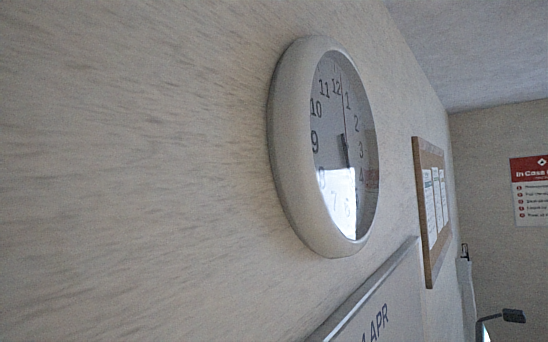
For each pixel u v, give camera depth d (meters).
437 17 0.982
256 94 0.314
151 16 0.217
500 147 2.488
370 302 0.508
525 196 2.400
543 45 1.282
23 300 0.142
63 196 0.161
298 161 0.306
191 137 0.238
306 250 0.370
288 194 0.317
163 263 0.207
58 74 0.164
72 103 0.168
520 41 1.222
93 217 0.172
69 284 0.159
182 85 0.235
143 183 0.200
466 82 1.734
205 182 0.245
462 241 2.639
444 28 1.061
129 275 0.186
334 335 0.364
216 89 0.266
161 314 0.201
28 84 0.152
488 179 2.535
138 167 0.198
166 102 0.221
